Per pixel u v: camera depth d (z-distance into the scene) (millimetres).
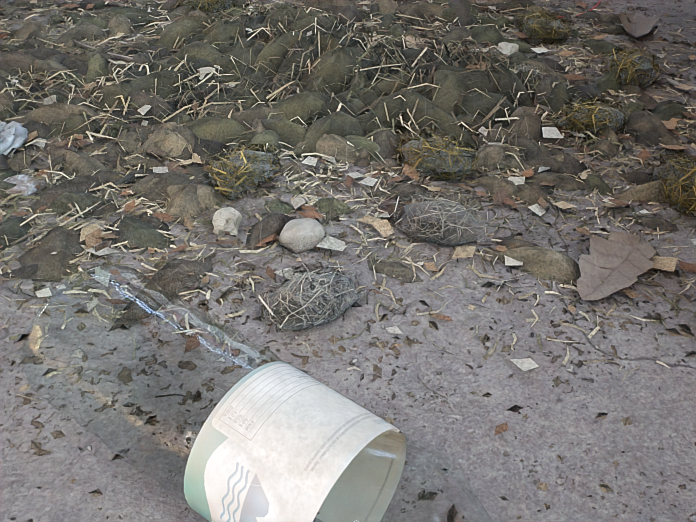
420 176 693
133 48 900
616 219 646
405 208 624
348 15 977
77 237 605
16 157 686
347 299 538
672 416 473
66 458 438
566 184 682
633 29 997
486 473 436
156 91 798
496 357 511
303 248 593
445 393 484
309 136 721
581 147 732
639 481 434
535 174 699
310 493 333
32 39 911
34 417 461
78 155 685
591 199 666
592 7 1065
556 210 655
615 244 602
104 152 700
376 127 754
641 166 719
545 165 703
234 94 781
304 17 948
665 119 789
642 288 572
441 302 555
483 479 433
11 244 594
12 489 421
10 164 681
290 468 340
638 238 608
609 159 725
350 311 545
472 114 762
